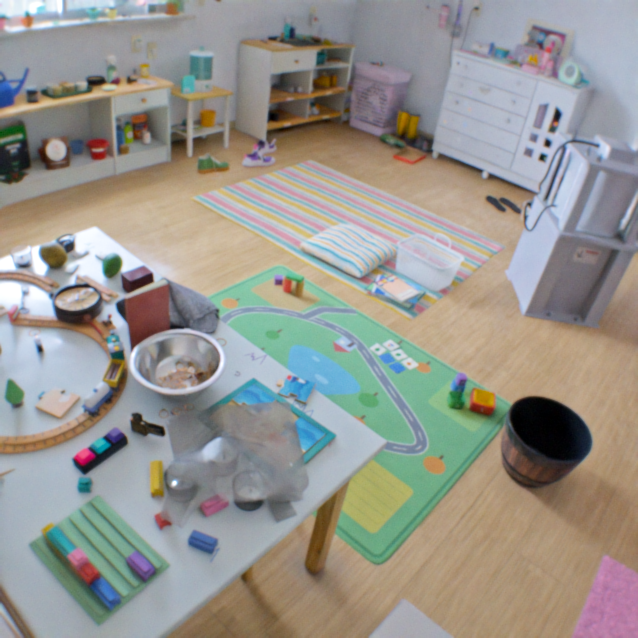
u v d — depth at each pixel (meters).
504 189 4.055
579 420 1.782
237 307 2.394
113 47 3.232
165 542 0.883
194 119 4.050
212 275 2.581
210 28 3.706
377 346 2.294
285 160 3.920
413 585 1.455
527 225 2.762
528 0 3.682
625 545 1.617
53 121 3.150
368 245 2.836
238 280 2.574
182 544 0.885
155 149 3.529
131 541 0.863
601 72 3.568
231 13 3.766
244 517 0.945
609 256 2.471
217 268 2.636
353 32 4.833
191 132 3.667
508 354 2.375
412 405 2.037
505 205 3.790
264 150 3.962
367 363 2.201
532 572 1.519
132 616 0.771
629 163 2.232
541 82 3.542
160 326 1.248
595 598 1.446
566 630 1.370
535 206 2.681
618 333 2.636
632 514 1.723
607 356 2.460
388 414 1.984
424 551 1.548
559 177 2.496
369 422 1.940
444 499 1.709
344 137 4.538
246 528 0.927
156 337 1.194
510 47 3.945
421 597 1.428
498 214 3.636
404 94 4.663
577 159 2.319
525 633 1.359
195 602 0.806
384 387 2.099
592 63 3.583
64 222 2.826
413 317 2.505
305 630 1.318
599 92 3.641
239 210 3.159
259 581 1.414
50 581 0.791
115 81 3.129
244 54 3.971
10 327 1.261
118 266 1.471
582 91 3.407
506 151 3.943
